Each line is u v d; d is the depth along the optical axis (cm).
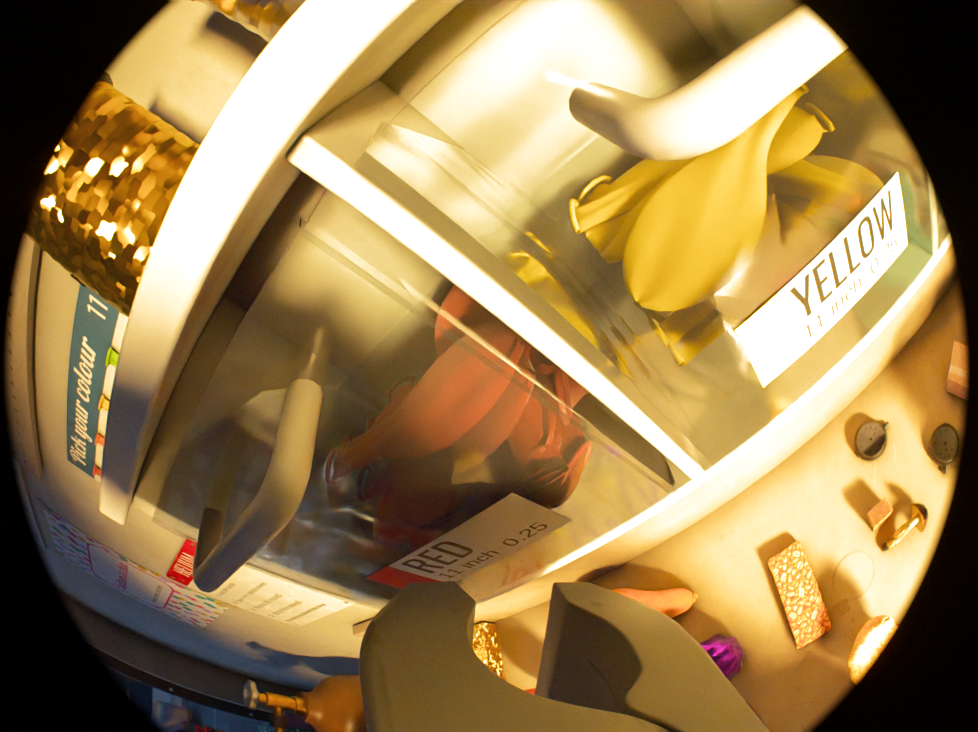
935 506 23.4
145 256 10.0
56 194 7.4
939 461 24.4
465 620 9.6
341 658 82.5
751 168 11.2
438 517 14.7
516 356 14.0
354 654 79.5
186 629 72.7
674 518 45.7
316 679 105.7
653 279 12.5
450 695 6.4
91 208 8.4
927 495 24.9
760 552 39.6
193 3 11.5
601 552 48.2
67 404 25.5
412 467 17.7
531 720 5.7
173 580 51.6
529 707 6.1
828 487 36.5
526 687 51.0
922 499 25.3
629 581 50.4
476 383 14.9
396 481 18.2
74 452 29.5
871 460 32.8
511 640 57.7
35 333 21.0
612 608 10.5
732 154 11.8
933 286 27.8
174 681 88.4
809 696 24.5
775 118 10.9
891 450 31.3
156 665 87.1
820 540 34.4
